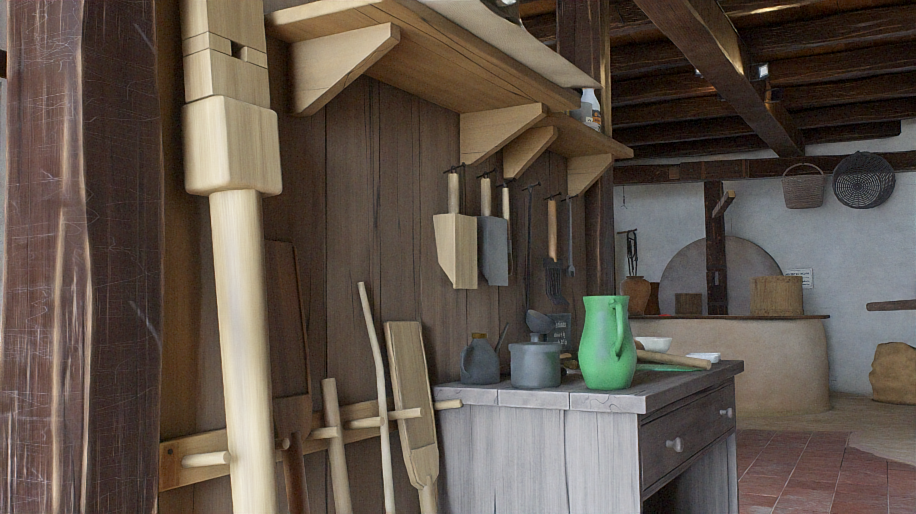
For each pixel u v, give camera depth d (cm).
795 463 509.7
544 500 169.4
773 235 983.5
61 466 101.3
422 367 177.7
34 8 107.3
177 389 122.4
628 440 161.3
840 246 903.2
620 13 483.7
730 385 242.5
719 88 547.2
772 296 704.9
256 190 124.9
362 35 139.1
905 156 778.9
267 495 119.6
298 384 138.8
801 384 728.8
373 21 136.3
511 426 173.9
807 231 947.8
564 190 264.0
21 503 103.7
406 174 180.8
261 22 132.8
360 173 165.6
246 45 129.0
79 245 103.5
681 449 176.9
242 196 122.8
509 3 145.3
